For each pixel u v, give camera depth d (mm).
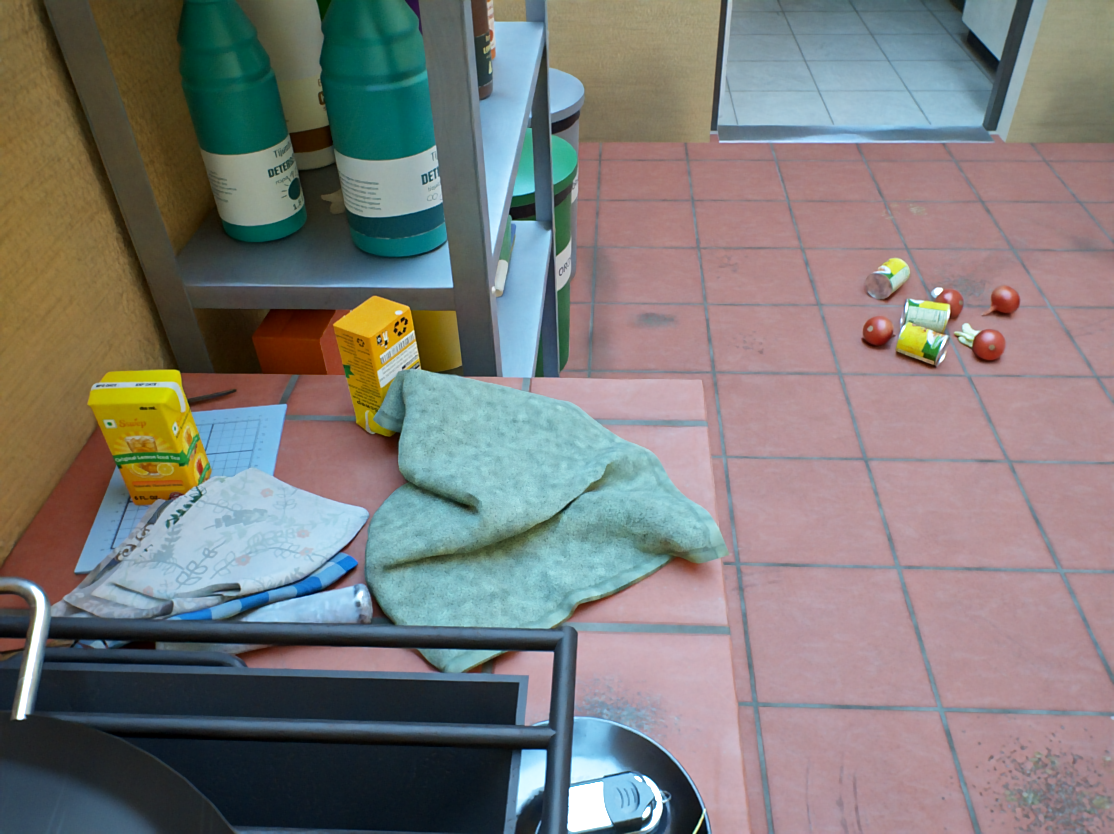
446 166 776
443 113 746
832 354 2219
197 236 943
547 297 1828
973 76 3656
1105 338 2251
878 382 2130
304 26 968
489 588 632
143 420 664
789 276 2501
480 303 864
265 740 287
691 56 3014
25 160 705
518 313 1474
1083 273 2487
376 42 775
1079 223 2704
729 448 1961
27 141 707
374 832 260
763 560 1717
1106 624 1591
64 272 757
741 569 1701
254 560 660
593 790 511
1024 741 1423
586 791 510
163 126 918
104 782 266
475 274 843
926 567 1697
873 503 1827
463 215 805
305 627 314
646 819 498
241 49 823
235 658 357
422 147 842
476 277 846
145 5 880
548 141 1618
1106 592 1645
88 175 789
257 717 309
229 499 706
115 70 829
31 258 714
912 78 3650
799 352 2227
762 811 1343
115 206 832
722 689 587
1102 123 3099
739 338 2277
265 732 285
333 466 757
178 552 665
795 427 2011
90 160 792
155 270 855
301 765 310
